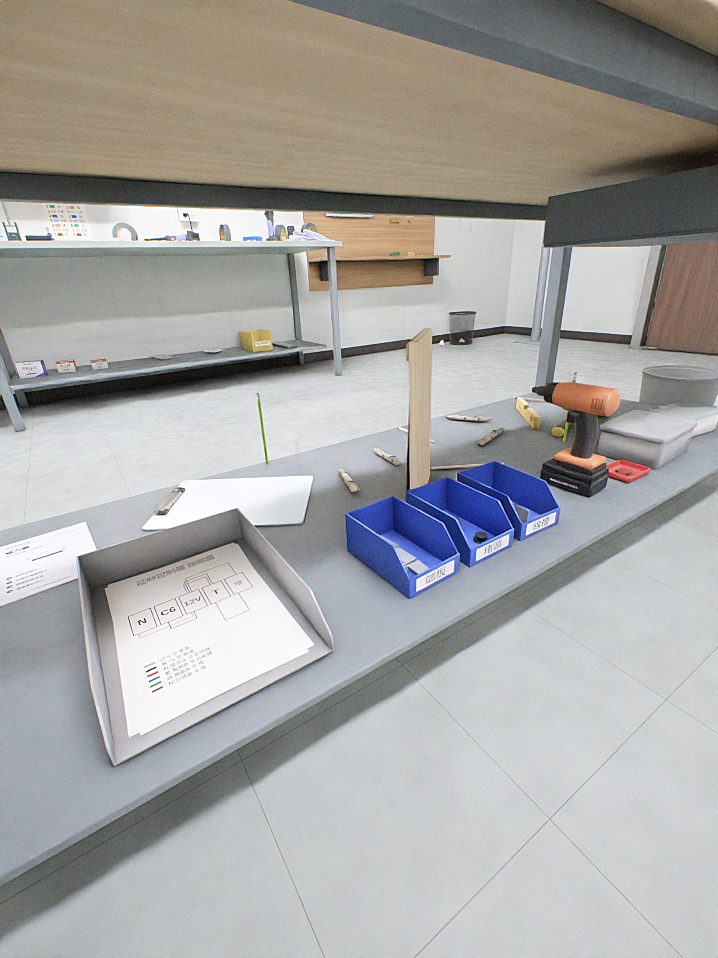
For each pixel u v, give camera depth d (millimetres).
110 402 2706
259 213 3108
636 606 898
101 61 399
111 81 438
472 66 442
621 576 986
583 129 662
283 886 507
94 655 516
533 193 1203
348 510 906
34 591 702
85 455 1858
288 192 1002
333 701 727
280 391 2779
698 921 466
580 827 548
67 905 500
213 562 740
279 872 520
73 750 459
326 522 865
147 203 865
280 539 815
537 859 520
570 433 1269
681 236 853
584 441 902
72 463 1779
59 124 545
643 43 383
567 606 907
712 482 1385
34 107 491
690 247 3171
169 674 533
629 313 3779
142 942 469
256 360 3439
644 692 717
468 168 877
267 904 493
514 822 556
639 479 979
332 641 552
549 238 1023
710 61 441
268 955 456
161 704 495
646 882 497
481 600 641
